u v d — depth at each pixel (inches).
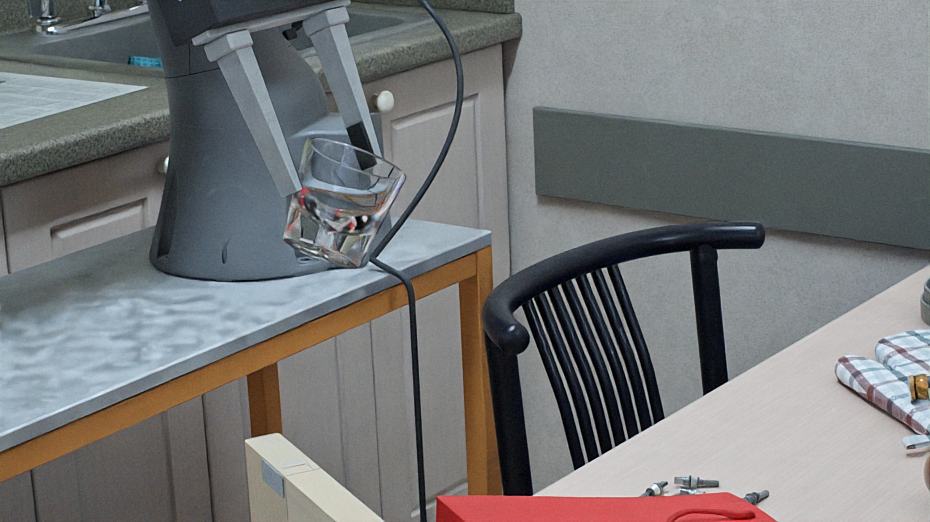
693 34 112.46
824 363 80.93
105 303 81.54
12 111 97.62
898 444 72.36
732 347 116.17
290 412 109.01
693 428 74.73
